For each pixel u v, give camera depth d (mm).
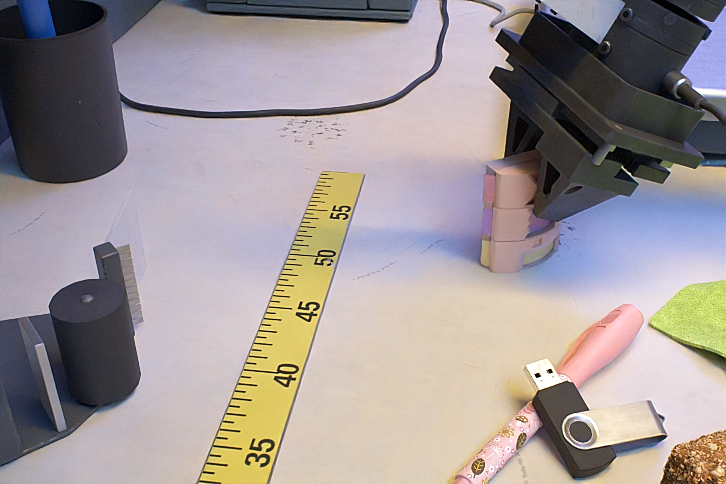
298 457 385
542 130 483
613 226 537
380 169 601
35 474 379
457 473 367
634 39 421
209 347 448
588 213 550
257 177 594
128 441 394
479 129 649
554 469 378
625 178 443
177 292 487
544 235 493
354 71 743
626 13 417
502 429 383
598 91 420
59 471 380
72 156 579
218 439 392
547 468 378
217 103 693
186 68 753
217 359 440
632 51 423
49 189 584
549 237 497
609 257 510
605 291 483
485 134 642
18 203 569
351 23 841
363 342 449
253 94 707
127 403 415
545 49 452
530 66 454
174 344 450
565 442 373
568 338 450
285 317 464
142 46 797
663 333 451
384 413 407
